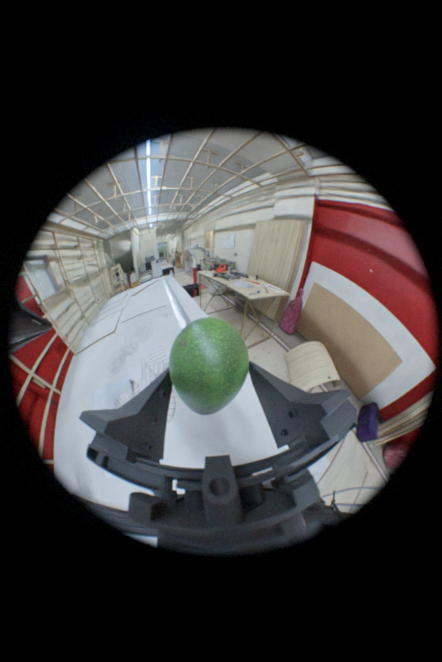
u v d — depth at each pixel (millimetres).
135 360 314
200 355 68
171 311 528
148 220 1735
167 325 448
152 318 486
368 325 581
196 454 155
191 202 1488
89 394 174
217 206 1549
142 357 320
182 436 183
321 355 965
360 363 736
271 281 1608
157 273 4097
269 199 765
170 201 1170
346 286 741
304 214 545
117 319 473
